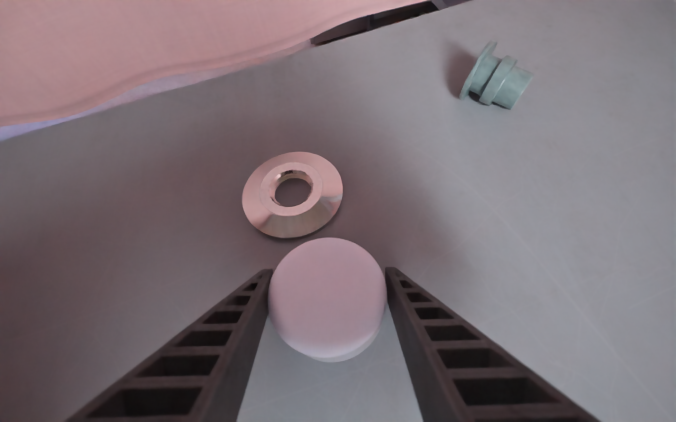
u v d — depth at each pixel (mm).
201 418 58
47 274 155
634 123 174
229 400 74
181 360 77
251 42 214
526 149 170
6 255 162
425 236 151
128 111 206
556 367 122
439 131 180
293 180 171
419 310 100
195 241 158
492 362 79
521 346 126
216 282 147
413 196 162
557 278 137
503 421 59
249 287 116
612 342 124
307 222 153
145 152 188
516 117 181
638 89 185
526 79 165
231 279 147
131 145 192
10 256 161
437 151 174
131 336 138
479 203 157
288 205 164
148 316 142
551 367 122
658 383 117
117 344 137
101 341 138
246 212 160
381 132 183
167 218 166
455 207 157
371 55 216
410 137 180
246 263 151
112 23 186
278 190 169
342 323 110
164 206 169
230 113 199
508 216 153
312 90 204
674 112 175
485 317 132
